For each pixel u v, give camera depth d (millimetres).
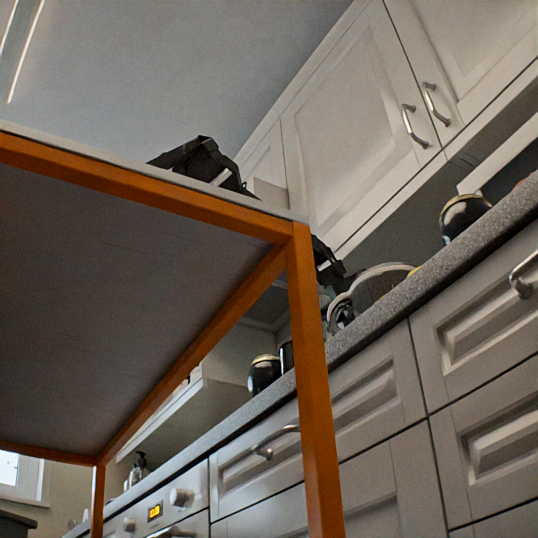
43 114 2161
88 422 1166
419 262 1534
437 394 682
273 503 918
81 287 782
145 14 1862
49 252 717
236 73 2092
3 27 1826
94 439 1247
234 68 2073
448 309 707
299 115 1889
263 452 957
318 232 1577
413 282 759
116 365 967
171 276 774
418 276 753
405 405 725
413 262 1532
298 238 685
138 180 612
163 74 2070
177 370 945
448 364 688
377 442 751
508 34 1105
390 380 773
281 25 1939
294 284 653
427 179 1234
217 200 655
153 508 1348
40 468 2537
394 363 768
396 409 737
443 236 828
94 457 1337
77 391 1044
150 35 1932
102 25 1878
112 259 737
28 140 569
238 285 800
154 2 1828
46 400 1073
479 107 1135
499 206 658
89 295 798
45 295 792
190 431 2399
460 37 1244
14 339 885
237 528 993
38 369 969
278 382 987
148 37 1937
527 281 606
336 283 1222
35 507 2348
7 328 857
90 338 892
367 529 719
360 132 1521
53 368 968
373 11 1632
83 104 2145
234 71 2084
